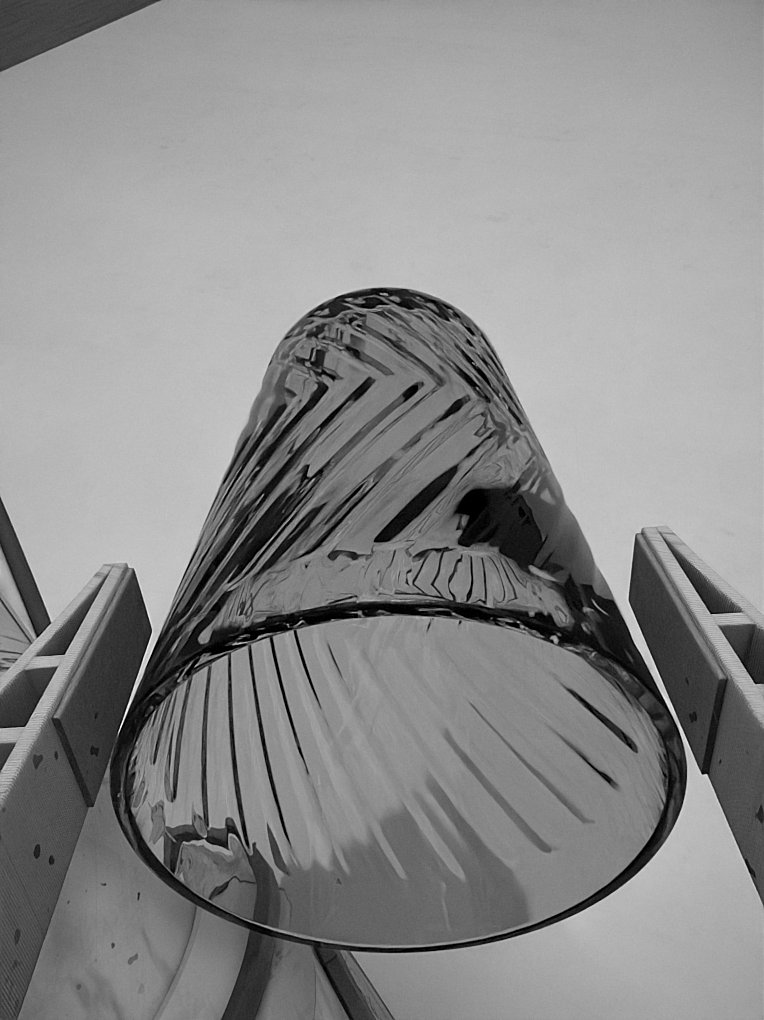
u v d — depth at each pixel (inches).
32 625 8.14
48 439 22.13
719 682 3.65
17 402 23.16
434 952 13.75
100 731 4.26
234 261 26.00
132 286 25.81
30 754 3.57
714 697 3.71
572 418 20.47
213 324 24.25
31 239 28.05
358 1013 6.20
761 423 19.70
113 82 34.45
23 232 28.36
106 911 5.05
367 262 25.20
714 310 22.20
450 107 30.16
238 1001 5.08
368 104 30.97
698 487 18.79
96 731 4.21
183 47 35.71
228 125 31.22
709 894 13.81
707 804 14.66
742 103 28.09
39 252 27.52
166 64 34.91
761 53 29.90
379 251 25.46
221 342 23.72
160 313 24.84
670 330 21.94
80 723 4.02
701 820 14.52
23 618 8.07
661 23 32.12
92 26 64.05
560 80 30.41
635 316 22.41
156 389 22.83
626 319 22.38
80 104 33.59
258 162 29.39
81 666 4.12
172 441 21.56
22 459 21.78
